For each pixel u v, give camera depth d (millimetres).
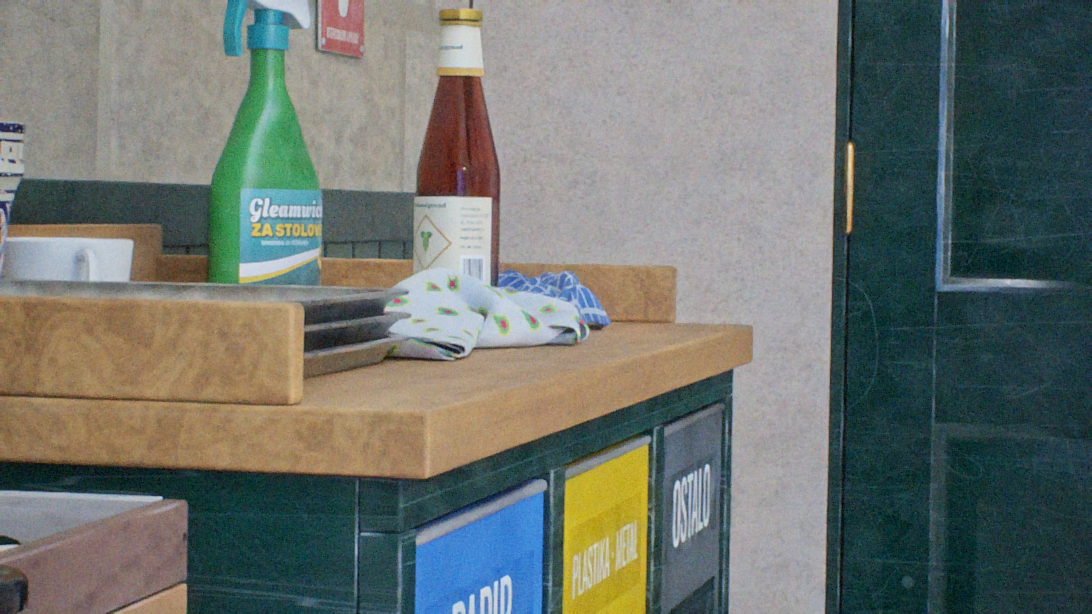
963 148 3120
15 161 1588
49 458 1175
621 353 1615
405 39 2968
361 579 1152
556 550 1452
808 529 3169
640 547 1714
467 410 1197
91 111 2092
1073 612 3105
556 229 3227
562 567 1468
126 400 1167
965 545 3133
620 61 3202
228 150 1998
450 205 1809
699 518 1940
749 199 3172
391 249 2920
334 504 1153
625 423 1636
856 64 3139
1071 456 3103
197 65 2319
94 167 2102
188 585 1170
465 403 1196
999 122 3105
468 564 1278
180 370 1159
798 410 3167
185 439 1160
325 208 2658
